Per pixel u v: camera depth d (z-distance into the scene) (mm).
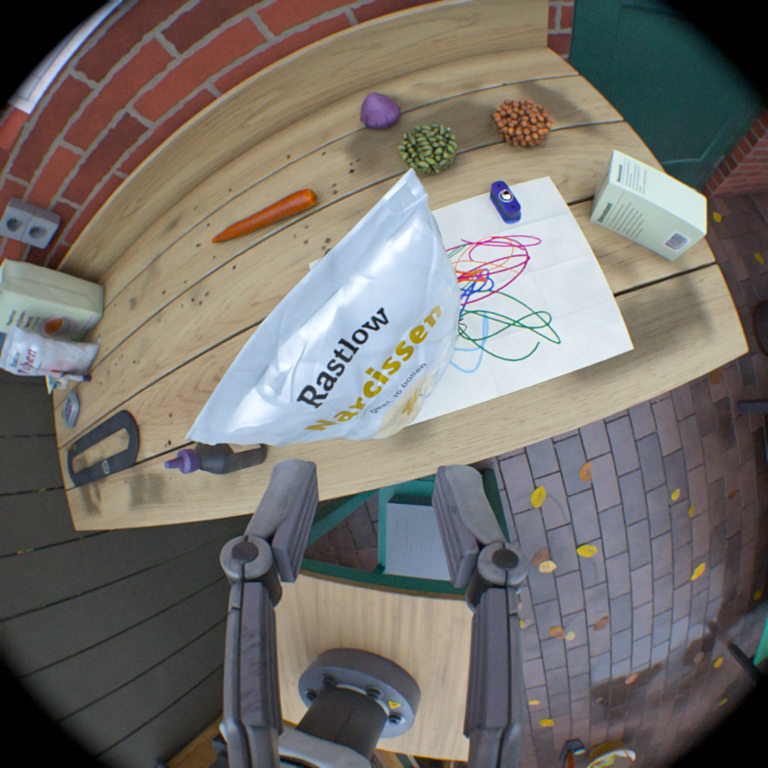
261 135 391
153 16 130
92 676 361
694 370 239
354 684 298
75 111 188
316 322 129
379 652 338
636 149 256
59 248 394
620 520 952
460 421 305
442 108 326
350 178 353
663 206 191
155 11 125
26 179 217
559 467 1038
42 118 154
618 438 980
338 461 336
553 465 1043
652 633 836
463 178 315
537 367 288
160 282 440
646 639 839
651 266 256
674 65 295
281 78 299
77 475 507
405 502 942
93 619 474
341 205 353
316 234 360
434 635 322
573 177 281
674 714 657
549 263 287
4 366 331
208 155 385
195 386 399
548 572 1013
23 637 248
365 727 238
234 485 373
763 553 677
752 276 784
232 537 1142
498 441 294
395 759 575
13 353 320
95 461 487
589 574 966
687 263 242
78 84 153
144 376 437
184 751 408
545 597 1005
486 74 311
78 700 272
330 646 357
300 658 368
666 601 840
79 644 389
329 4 212
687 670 714
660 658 792
